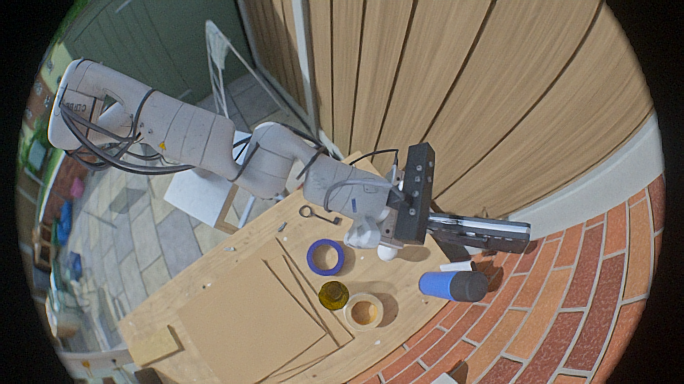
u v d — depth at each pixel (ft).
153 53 3.579
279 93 6.613
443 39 1.250
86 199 4.834
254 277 1.821
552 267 0.854
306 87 4.171
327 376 1.509
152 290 3.961
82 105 0.223
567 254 0.757
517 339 0.662
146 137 0.490
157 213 4.884
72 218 4.275
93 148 0.315
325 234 2.072
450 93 1.612
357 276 1.921
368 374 1.479
